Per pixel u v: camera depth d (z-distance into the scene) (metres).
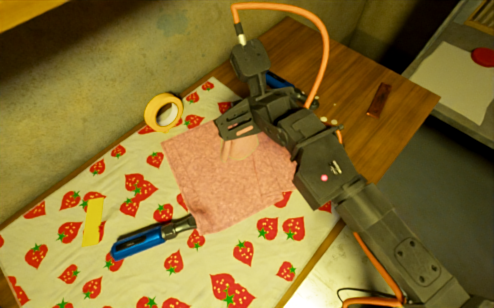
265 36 0.867
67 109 0.521
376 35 1.586
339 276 0.582
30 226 0.567
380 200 0.236
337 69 0.780
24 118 0.469
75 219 0.571
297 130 0.266
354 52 0.816
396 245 0.221
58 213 0.579
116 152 0.655
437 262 0.214
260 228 0.549
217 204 0.575
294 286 0.494
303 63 0.798
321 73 0.300
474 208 1.431
